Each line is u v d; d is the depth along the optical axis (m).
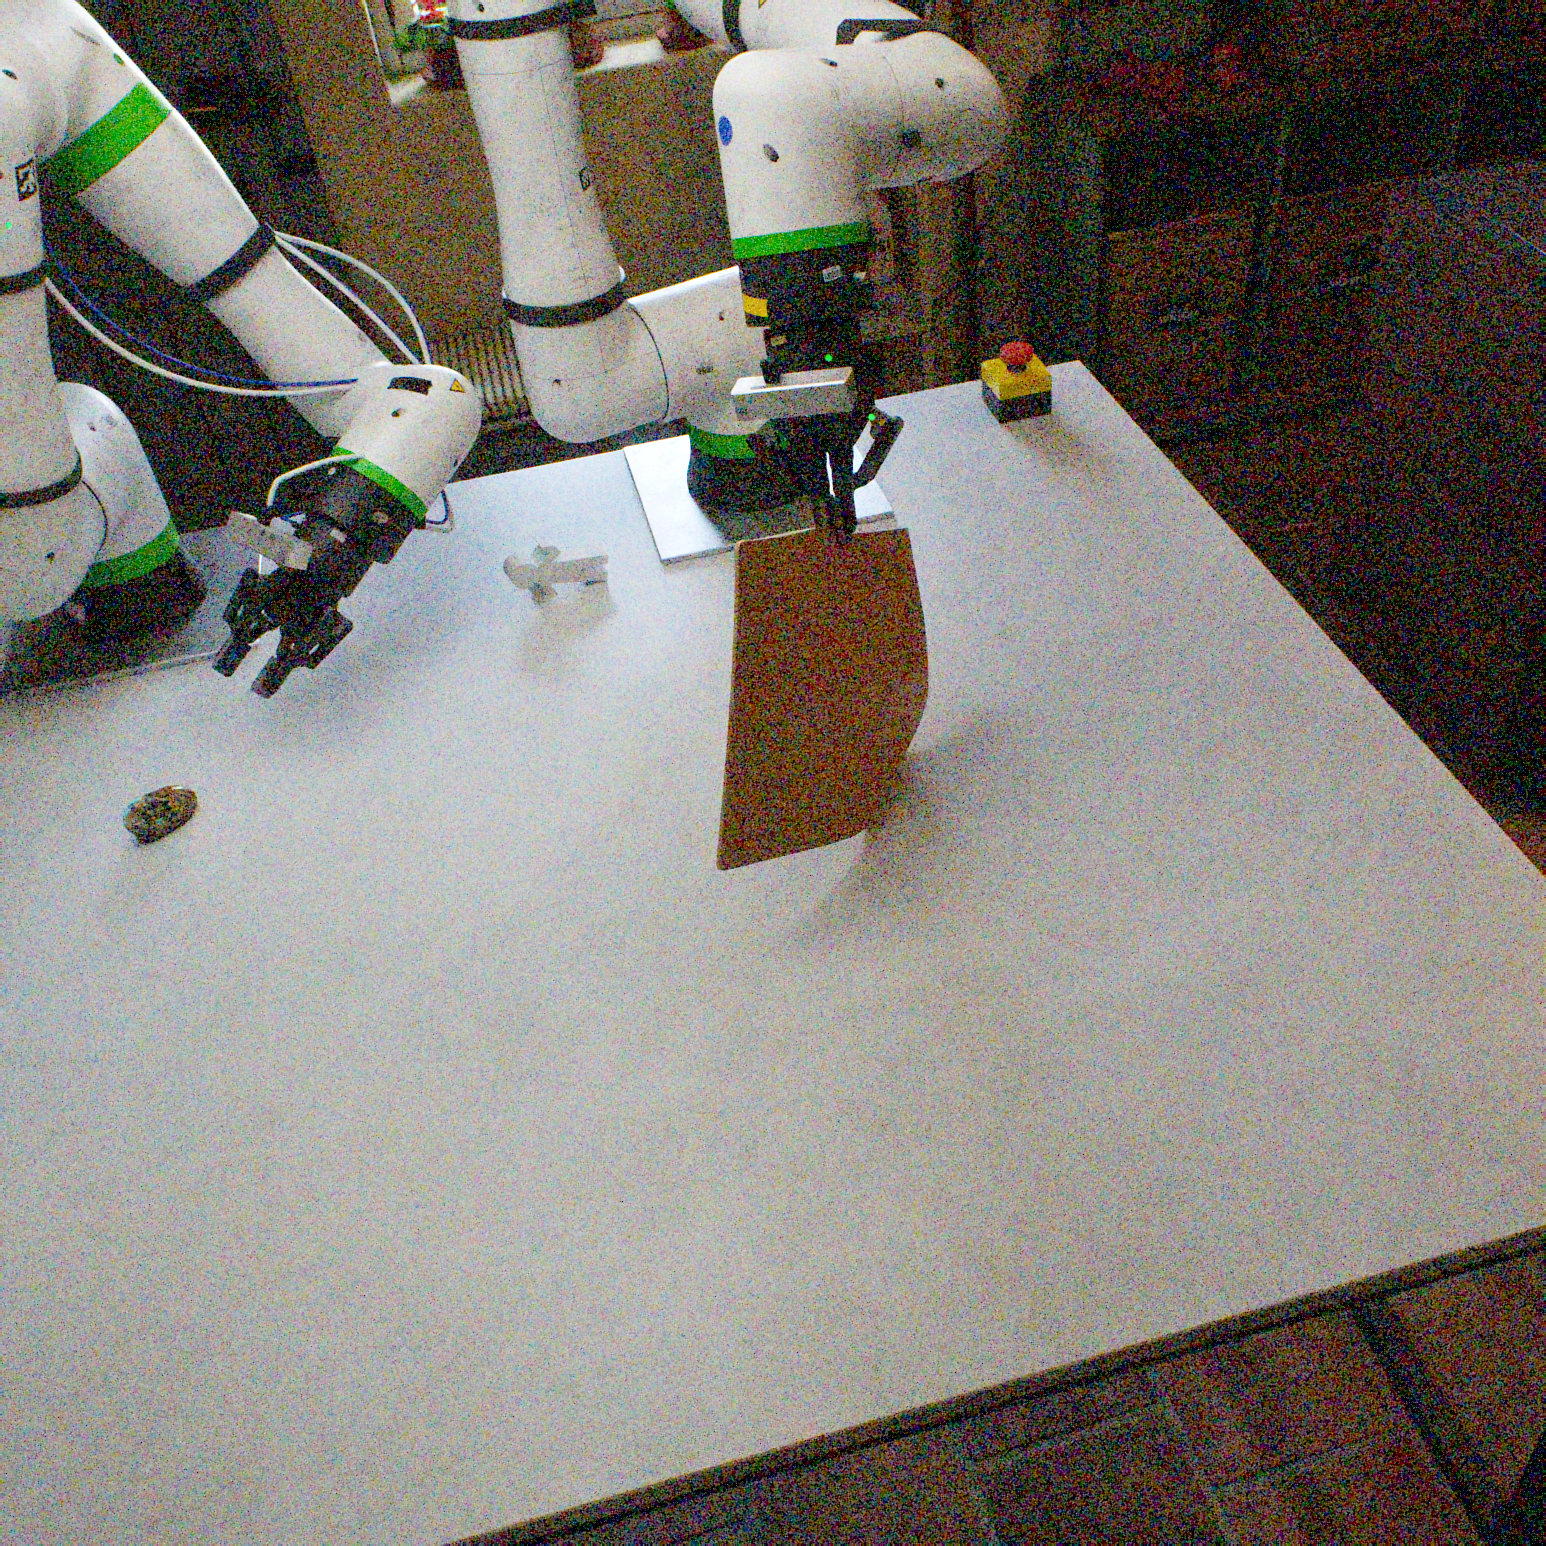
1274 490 3.411
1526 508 2.262
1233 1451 1.827
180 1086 1.208
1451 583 2.508
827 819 1.294
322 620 1.430
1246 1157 1.082
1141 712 1.458
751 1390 0.982
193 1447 0.983
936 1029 1.190
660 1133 1.138
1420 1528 1.745
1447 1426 1.615
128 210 1.389
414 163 3.013
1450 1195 1.047
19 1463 0.984
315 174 2.948
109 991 1.292
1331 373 3.538
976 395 1.957
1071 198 3.186
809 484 1.229
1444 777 1.357
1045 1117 1.121
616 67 3.007
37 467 1.372
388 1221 1.099
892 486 1.806
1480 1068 1.123
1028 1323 1.001
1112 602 1.596
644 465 1.873
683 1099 1.159
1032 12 3.155
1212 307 3.332
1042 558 1.667
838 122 1.110
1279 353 3.461
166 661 1.639
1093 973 1.220
